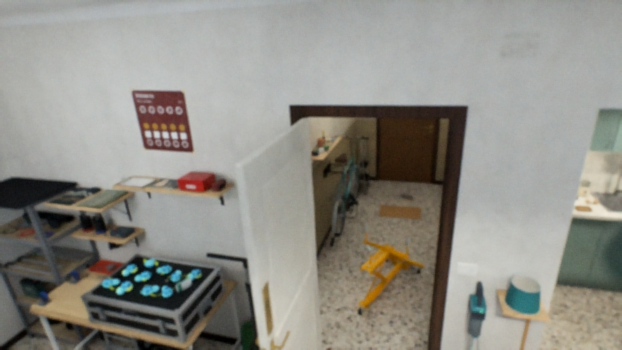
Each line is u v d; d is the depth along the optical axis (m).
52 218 3.044
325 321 3.442
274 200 1.786
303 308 2.399
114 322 2.461
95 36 2.437
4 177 3.200
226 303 3.069
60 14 2.434
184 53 2.294
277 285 1.901
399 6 1.843
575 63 1.720
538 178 1.964
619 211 3.638
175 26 2.241
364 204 5.747
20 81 2.788
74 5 2.209
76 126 2.797
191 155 2.583
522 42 1.746
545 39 1.718
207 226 2.798
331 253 4.506
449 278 2.356
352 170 4.822
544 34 1.712
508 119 1.896
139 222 3.000
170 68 2.364
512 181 2.010
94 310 2.474
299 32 2.037
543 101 1.818
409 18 1.851
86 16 2.395
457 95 1.923
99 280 2.999
